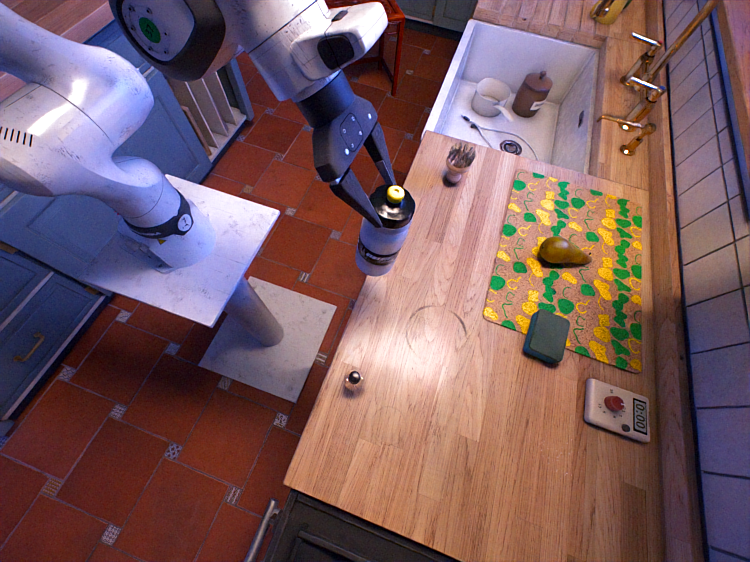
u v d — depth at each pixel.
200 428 1.375
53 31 1.008
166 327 1.554
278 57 0.282
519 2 1.243
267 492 1.288
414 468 0.553
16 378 1.257
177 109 1.518
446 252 0.743
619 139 0.931
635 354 0.655
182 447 1.343
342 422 0.579
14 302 1.163
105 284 0.717
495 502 0.538
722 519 0.476
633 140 0.879
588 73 1.177
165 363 1.482
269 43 0.275
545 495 0.546
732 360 0.533
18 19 0.396
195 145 1.695
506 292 0.701
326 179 0.349
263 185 1.951
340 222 1.861
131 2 0.260
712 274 0.619
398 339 0.649
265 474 1.313
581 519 0.534
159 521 1.235
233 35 0.284
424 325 0.664
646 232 0.792
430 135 0.905
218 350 1.505
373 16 0.268
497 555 0.508
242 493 1.283
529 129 1.318
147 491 1.273
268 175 1.986
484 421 0.591
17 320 1.192
